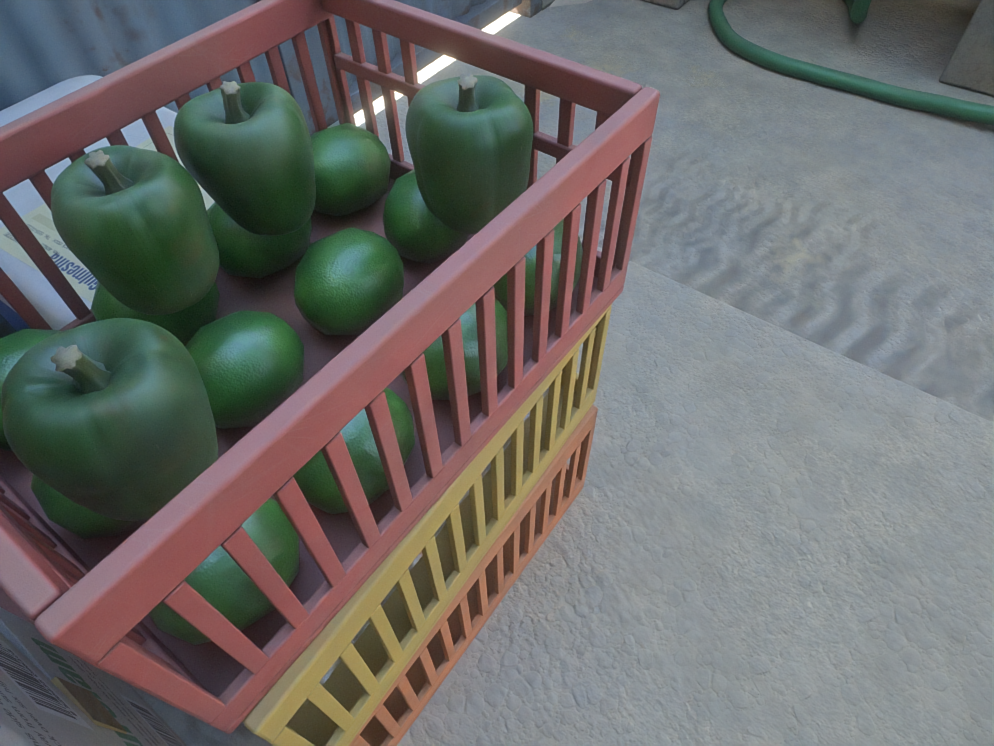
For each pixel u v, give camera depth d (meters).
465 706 0.658
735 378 0.896
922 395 0.871
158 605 0.319
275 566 0.341
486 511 0.592
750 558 0.743
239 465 0.245
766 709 0.649
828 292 0.995
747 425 0.849
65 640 0.213
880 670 0.668
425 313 0.296
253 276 0.510
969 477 0.796
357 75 0.547
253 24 0.475
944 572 0.727
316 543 0.317
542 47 1.471
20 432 0.263
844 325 0.954
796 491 0.791
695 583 0.727
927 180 1.151
